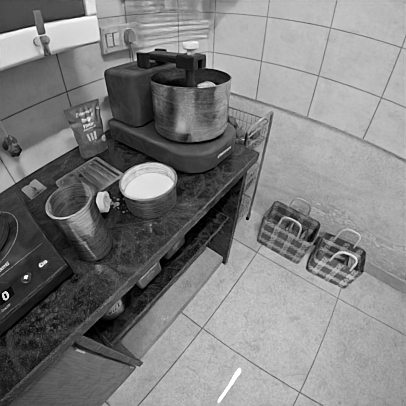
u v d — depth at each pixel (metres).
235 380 0.905
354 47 0.723
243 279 1.309
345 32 0.710
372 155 0.932
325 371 0.903
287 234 1.284
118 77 0.622
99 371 0.567
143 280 0.771
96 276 0.442
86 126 0.687
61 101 0.670
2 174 0.599
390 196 0.967
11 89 0.516
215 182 0.666
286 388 0.864
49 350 0.323
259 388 0.873
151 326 1.026
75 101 0.714
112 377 0.679
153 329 1.016
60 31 0.412
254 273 1.338
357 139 0.943
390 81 0.705
